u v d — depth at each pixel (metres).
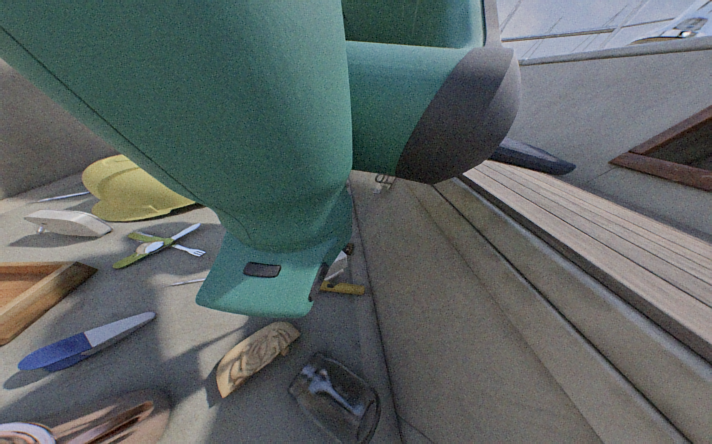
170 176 0.052
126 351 0.265
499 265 0.137
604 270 0.092
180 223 0.470
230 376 0.252
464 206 0.175
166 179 0.054
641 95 0.383
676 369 0.068
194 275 0.375
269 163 0.051
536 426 0.119
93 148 0.556
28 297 0.256
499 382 0.144
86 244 0.371
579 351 0.093
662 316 0.075
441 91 0.081
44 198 0.431
